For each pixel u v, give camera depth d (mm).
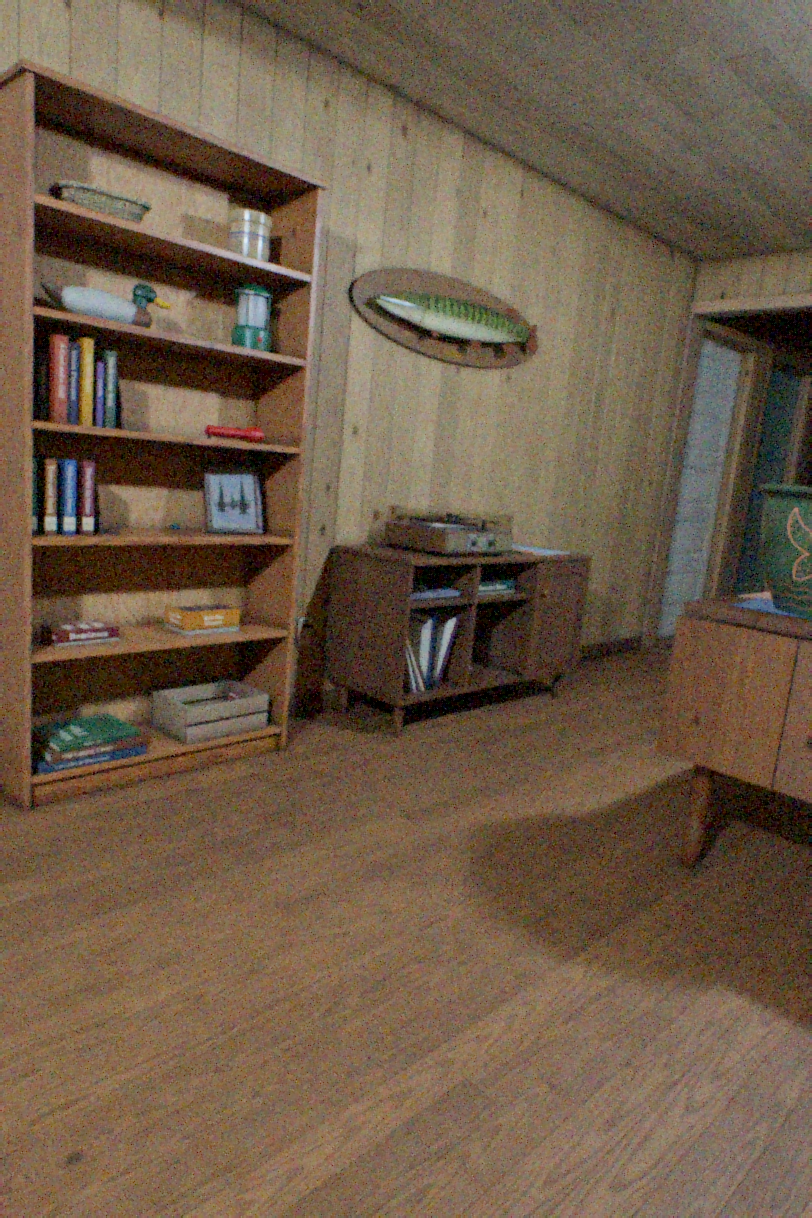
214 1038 1440
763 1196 1219
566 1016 1587
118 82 2318
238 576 2906
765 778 1981
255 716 2777
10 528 2154
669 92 2819
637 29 2454
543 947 1813
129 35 2315
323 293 2965
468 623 3273
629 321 4438
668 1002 1660
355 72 2876
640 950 1838
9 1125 1220
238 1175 1172
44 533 2189
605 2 2328
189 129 2174
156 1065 1365
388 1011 1554
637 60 2627
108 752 2407
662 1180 1231
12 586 2173
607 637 4950
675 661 2125
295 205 2593
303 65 2725
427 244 3278
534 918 1929
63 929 1715
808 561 1979
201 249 2282
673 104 2908
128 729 2485
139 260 2430
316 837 2237
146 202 2184
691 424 5365
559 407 4135
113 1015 1473
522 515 4092
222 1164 1188
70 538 2179
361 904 1919
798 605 2045
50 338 2110
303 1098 1324
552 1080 1414
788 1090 1444
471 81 2874
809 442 6704
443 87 2939
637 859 2285
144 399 2527
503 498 3955
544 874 2148
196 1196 1133
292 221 2609
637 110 2977
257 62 2606
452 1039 1493
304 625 3192
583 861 2242
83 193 2096
